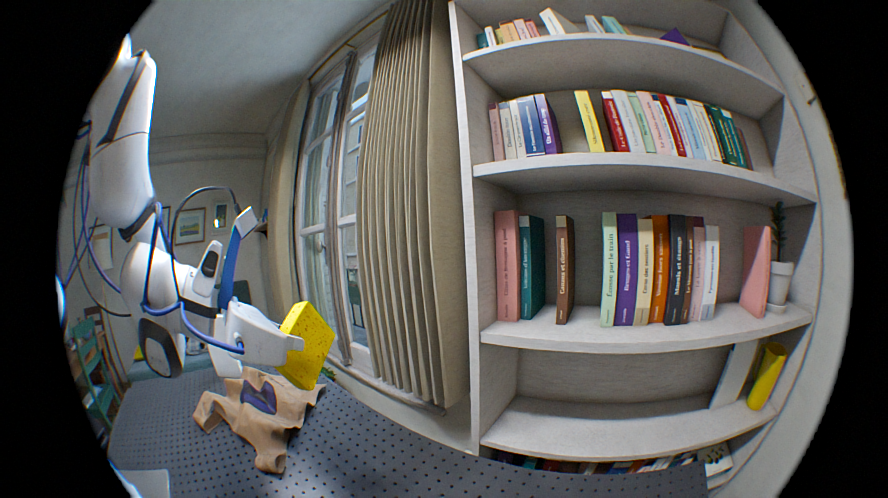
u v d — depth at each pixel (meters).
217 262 0.168
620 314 0.354
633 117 0.297
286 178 1.209
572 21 0.357
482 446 0.465
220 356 0.412
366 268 0.682
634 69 0.264
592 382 0.505
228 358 0.430
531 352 0.599
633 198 0.425
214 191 1.479
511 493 0.222
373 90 0.661
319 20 0.625
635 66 0.252
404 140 0.581
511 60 0.369
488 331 0.426
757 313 0.119
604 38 0.209
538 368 0.590
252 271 2.051
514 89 0.498
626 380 0.450
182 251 1.132
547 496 0.196
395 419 1.008
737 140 0.124
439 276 0.556
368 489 0.224
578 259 0.518
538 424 0.473
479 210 0.422
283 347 0.191
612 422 0.390
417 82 0.544
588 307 0.496
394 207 0.619
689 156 0.242
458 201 0.600
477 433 0.447
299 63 0.999
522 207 0.580
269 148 2.011
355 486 0.224
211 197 1.453
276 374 0.545
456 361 0.598
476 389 0.437
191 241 1.247
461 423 0.785
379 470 0.278
